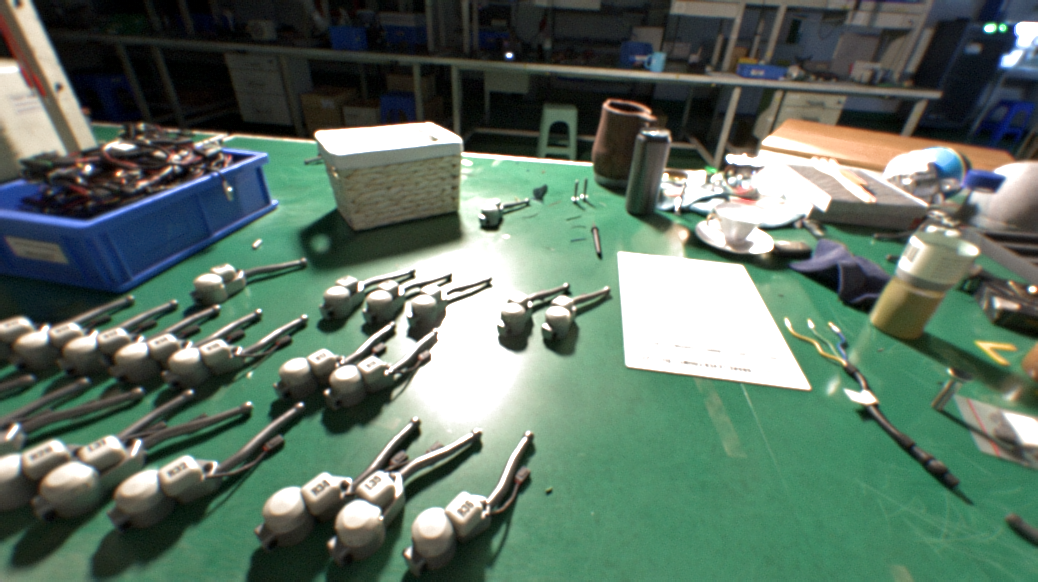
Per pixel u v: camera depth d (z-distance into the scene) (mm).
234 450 413
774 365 552
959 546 372
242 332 545
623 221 910
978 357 590
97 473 364
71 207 615
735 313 645
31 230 562
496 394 489
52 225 550
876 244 879
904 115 6158
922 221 953
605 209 960
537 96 6527
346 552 327
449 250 765
